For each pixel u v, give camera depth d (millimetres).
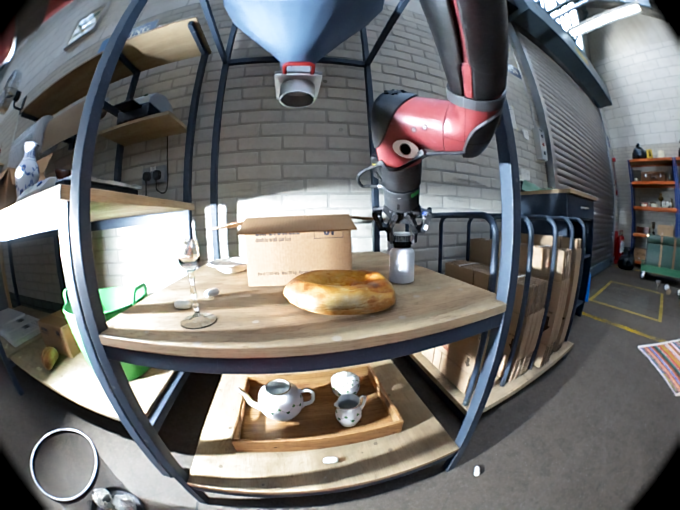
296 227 483
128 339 230
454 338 337
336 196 1121
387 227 526
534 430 442
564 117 1464
